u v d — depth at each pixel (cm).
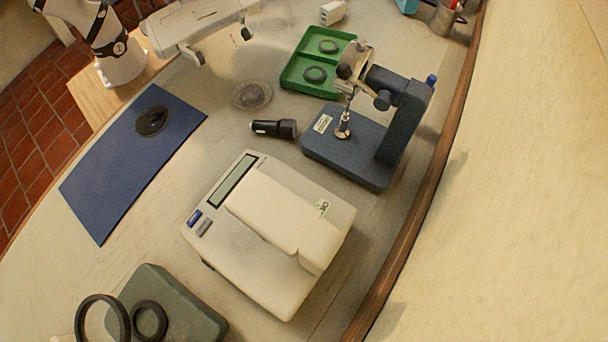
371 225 34.1
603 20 7.0
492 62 31.5
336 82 25.7
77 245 31.2
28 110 147.9
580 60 10.3
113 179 36.1
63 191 34.8
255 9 40.1
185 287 28.7
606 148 6.8
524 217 11.1
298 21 55.2
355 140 37.3
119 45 58.2
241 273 25.4
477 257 13.9
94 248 31.2
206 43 51.7
